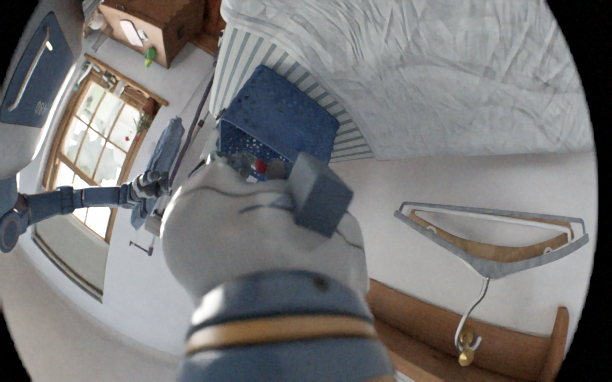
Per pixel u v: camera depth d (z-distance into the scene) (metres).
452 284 0.252
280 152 0.258
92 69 0.617
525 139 0.076
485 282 0.144
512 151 0.105
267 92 0.255
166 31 0.635
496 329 0.116
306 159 0.064
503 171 0.202
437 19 0.080
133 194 0.414
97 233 0.869
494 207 0.212
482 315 0.163
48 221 0.448
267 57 0.237
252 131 0.242
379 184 0.541
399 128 0.243
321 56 0.197
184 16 0.690
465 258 0.170
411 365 0.151
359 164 0.656
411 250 0.372
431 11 0.077
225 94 0.383
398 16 0.104
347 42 0.163
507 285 0.136
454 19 0.067
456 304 0.225
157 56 0.802
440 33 0.090
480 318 0.164
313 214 0.053
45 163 0.405
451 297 0.242
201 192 0.059
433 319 0.244
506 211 0.125
